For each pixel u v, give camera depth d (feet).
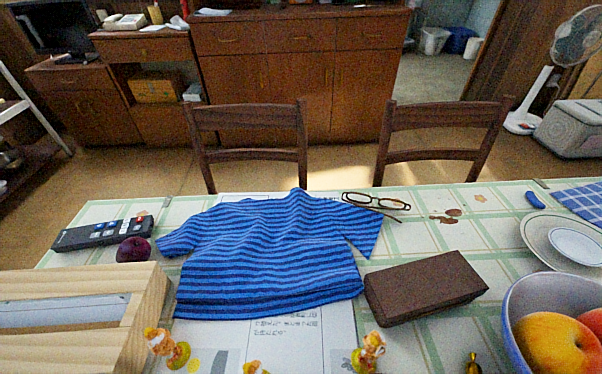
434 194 1.929
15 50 6.272
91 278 1.258
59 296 1.198
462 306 1.325
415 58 11.894
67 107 6.037
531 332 1.012
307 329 1.263
